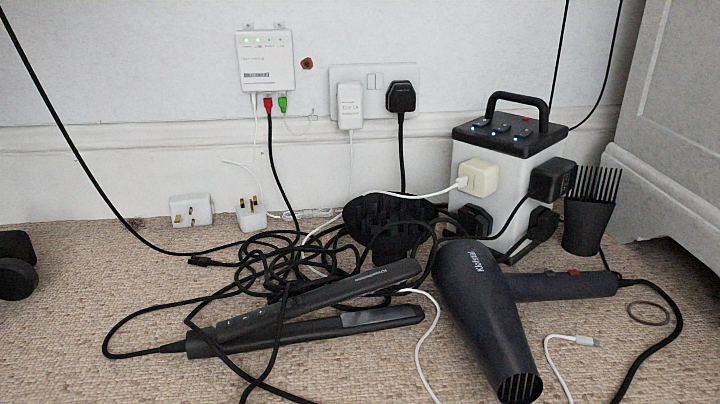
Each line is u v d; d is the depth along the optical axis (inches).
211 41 30.88
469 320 21.43
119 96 31.91
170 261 30.05
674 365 22.26
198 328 22.36
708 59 24.58
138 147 32.64
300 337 23.36
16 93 31.34
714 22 24.14
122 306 26.34
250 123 32.90
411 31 31.60
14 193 33.38
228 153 33.35
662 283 27.56
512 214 25.97
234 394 21.04
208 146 33.16
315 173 34.51
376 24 31.24
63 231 33.45
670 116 27.32
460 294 22.56
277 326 22.02
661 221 27.24
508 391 19.38
